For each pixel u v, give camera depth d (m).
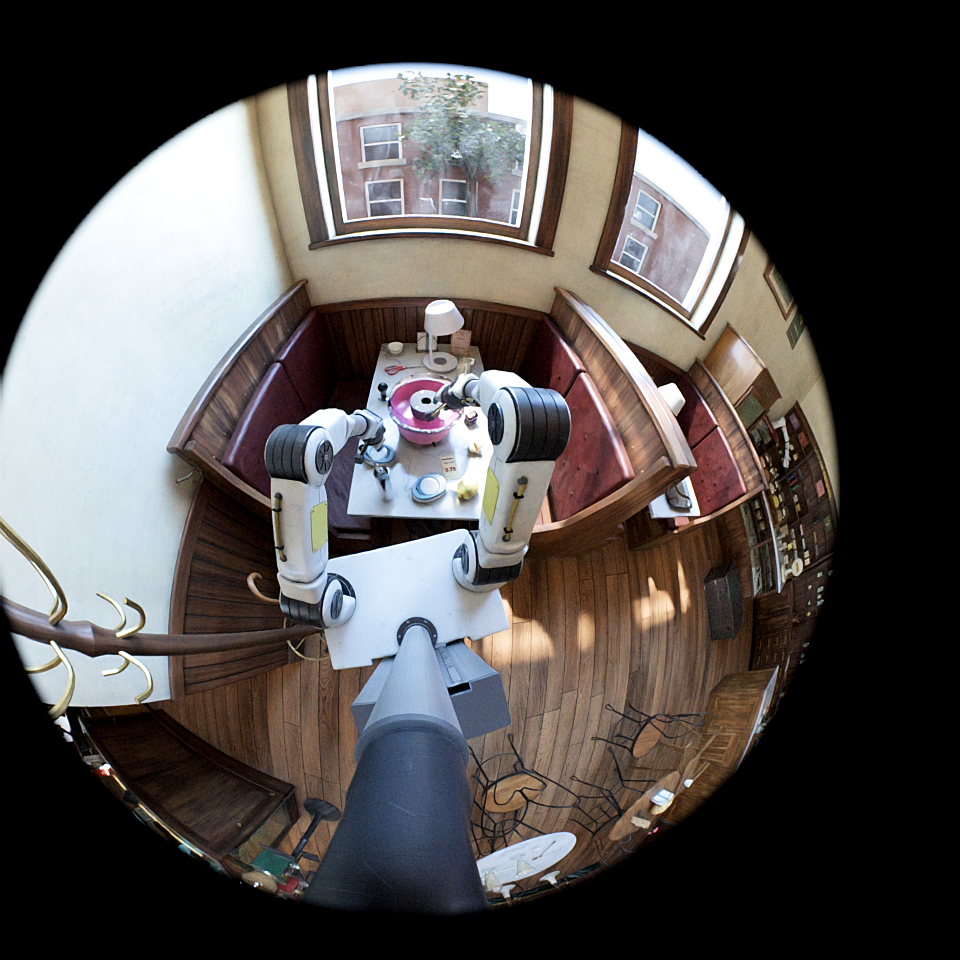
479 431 1.036
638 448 0.576
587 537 1.044
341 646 0.470
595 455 0.757
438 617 0.498
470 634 0.478
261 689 1.126
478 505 0.891
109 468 0.270
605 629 1.247
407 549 0.566
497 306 1.066
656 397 0.494
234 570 0.786
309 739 0.985
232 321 0.624
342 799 0.729
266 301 0.781
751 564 0.761
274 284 0.789
